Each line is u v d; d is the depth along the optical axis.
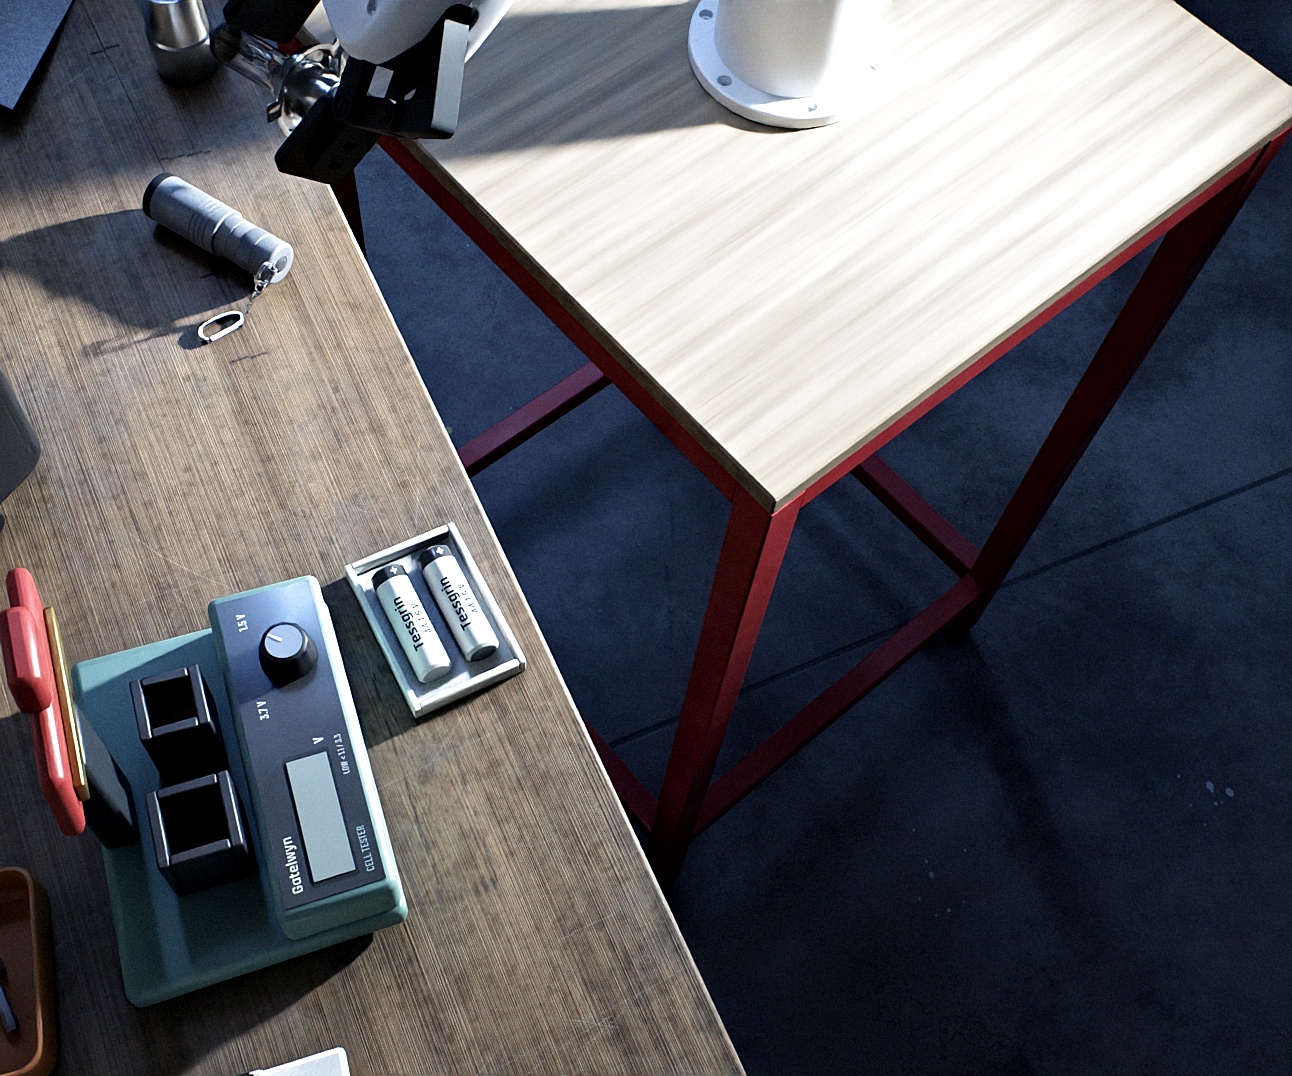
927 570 1.661
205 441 0.637
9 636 0.417
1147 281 1.100
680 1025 0.536
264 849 0.513
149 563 0.608
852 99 0.917
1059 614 1.646
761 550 0.841
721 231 0.875
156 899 0.527
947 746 1.564
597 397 1.743
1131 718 1.593
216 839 0.537
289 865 0.509
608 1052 0.530
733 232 0.875
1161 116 0.938
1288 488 1.742
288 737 0.530
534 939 0.546
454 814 0.567
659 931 0.551
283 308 0.672
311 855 0.511
